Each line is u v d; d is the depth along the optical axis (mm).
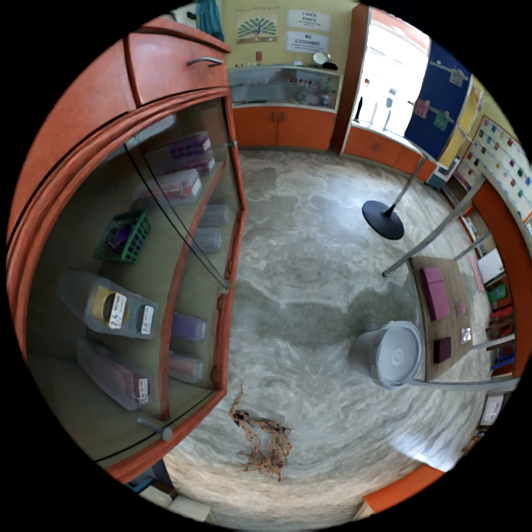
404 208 1067
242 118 1040
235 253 672
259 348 592
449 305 421
